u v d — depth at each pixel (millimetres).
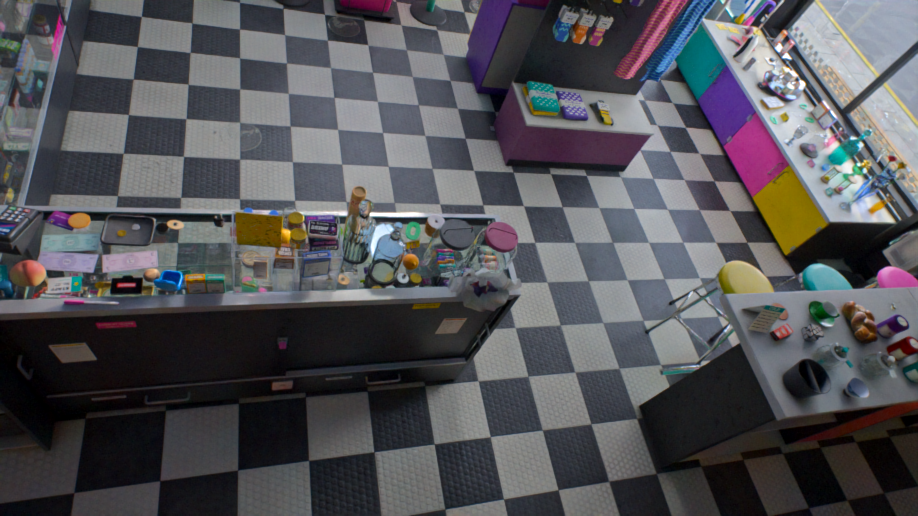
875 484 3494
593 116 3994
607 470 3035
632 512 2950
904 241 3987
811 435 3200
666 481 3100
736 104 4757
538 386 3188
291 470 2591
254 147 3520
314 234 1842
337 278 1997
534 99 3774
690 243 4197
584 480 2968
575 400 3208
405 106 4113
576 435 3093
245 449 2584
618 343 3511
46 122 2921
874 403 2588
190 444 2532
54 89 3047
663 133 4853
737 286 3126
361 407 2837
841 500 3361
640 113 4178
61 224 1918
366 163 3713
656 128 4863
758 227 4528
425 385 2997
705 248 4215
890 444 3701
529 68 3857
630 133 4037
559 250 3788
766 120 4472
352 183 3589
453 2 5009
